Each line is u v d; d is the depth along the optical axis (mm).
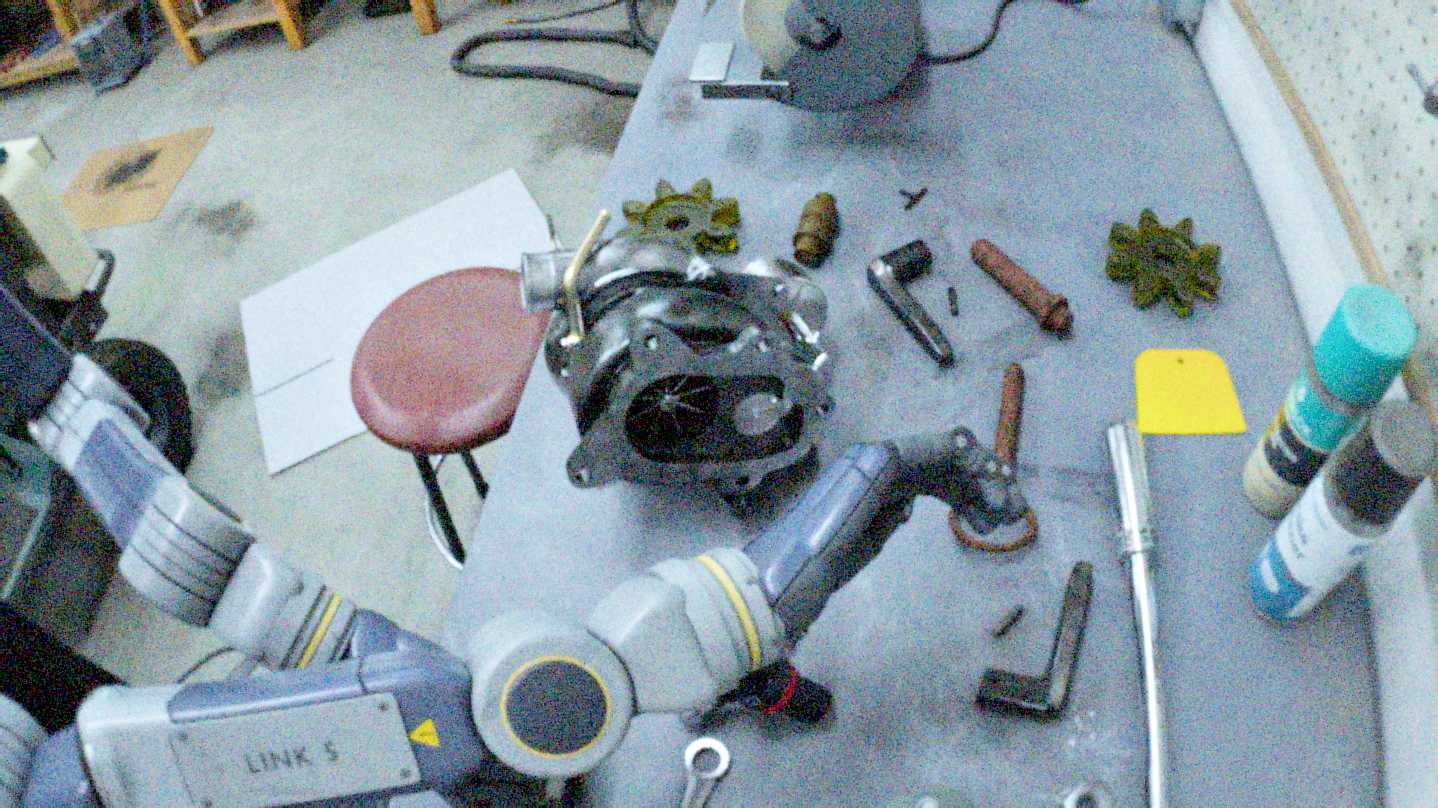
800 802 481
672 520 638
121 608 1581
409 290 1268
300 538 1689
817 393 572
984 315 731
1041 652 525
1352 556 412
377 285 2190
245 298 2244
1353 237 541
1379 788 398
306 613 402
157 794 246
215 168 2752
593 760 308
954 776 477
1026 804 454
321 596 419
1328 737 426
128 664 1480
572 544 633
